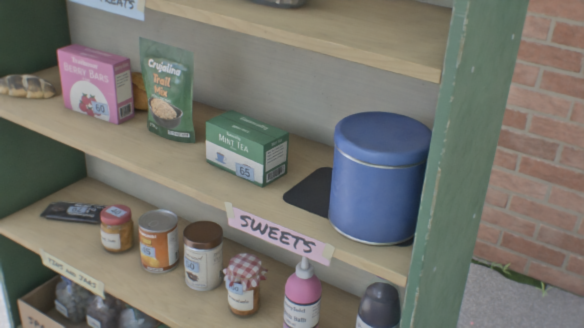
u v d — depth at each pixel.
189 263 1.350
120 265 1.438
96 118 1.324
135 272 1.419
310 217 1.045
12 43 1.452
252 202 1.075
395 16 0.970
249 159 1.112
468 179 0.977
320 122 1.267
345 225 0.991
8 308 1.679
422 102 1.129
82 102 1.327
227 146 1.136
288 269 1.461
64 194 1.682
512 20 0.915
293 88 1.271
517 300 2.117
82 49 1.309
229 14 0.927
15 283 1.668
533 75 1.958
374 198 0.945
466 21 0.731
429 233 0.871
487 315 2.043
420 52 0.825
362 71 1.171
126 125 1.303
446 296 1.101
